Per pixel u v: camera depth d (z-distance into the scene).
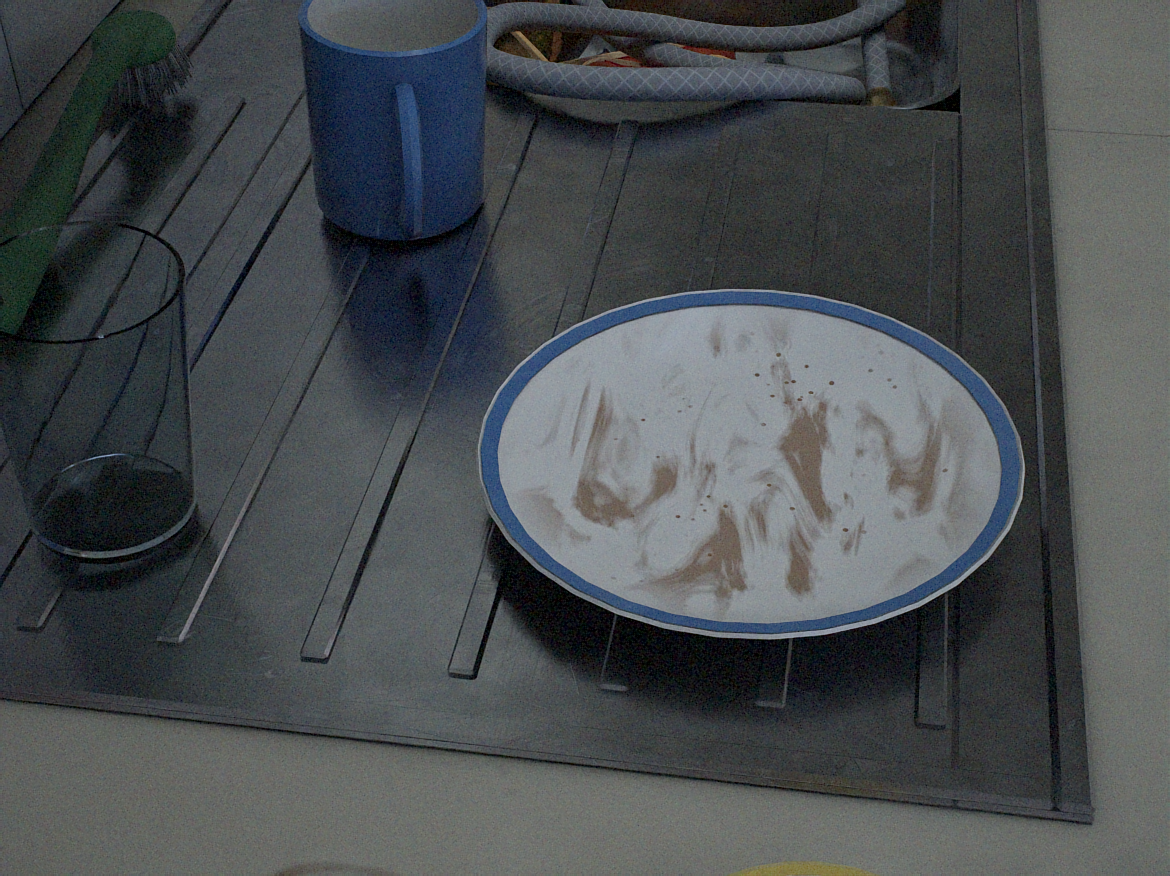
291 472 0.668
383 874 0.525
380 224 0.781
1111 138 0.856
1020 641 0.589
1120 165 0.836
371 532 0.637
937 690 0.569
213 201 0.826
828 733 0.559
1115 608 0.604
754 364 0.700
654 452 0.660
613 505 0.637
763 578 0.605
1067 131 0.863
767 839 0.531
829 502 0.635
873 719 0.563
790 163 0.839
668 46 1.121
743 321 0.711
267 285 0.769
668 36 1.120
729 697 0.573
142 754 0.564
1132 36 0.941
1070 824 0.532
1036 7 0.955
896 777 0.540
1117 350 0.720
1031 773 0.544
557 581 0.587
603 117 0.880
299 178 0.841
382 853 0.531
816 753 0.548
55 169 0.796
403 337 0.736
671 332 0.707
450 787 0.550
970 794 0.534
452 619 0.604
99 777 0.557
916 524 0.621
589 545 0.614
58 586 0.619
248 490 0.657
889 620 0.598
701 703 0.571
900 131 0.861
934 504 0.628
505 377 0.712
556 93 0.879
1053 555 0.615
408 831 0.537
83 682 0.580
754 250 0.781
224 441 0.684
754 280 0.762
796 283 0.759
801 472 0.649
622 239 0.791
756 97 0.884
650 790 0.547
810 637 0.593
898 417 0.670
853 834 0.532
